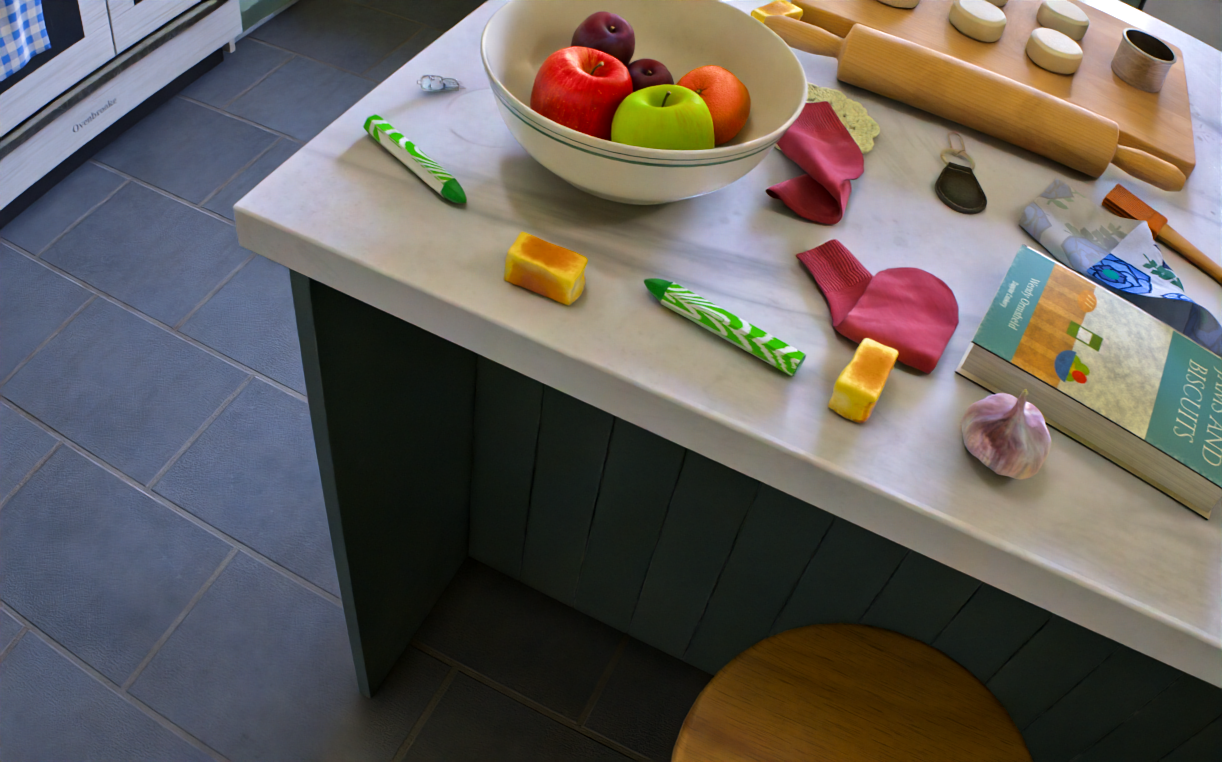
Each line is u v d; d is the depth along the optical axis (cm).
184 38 212.9
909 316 68.3
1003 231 77.9
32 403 165.1
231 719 134.6
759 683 79.4
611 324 65.7
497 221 71.1
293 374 176.4
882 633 83.5
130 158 210.7
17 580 143.1
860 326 66.1
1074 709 114.9
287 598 148.2
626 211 73.4
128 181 205.6
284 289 189.6
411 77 81.9
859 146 81.7
